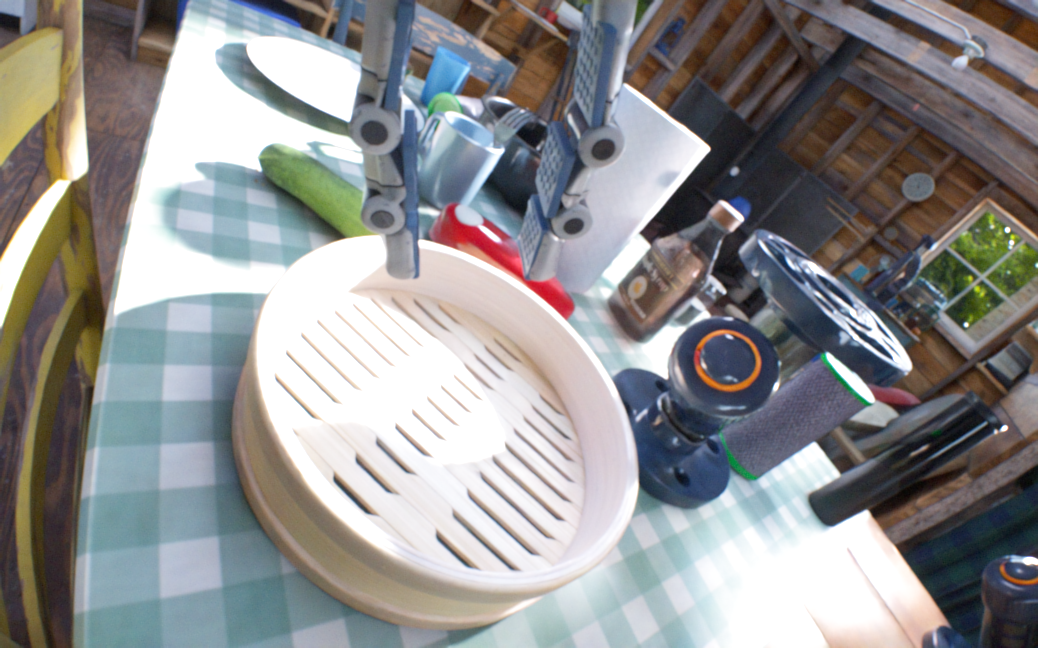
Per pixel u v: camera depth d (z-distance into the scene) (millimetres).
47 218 286
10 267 237
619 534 239
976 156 2927
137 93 1591
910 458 442
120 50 1730
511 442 311
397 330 329
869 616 423
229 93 475
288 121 500
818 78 3113
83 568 157
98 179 1211
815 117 3977
